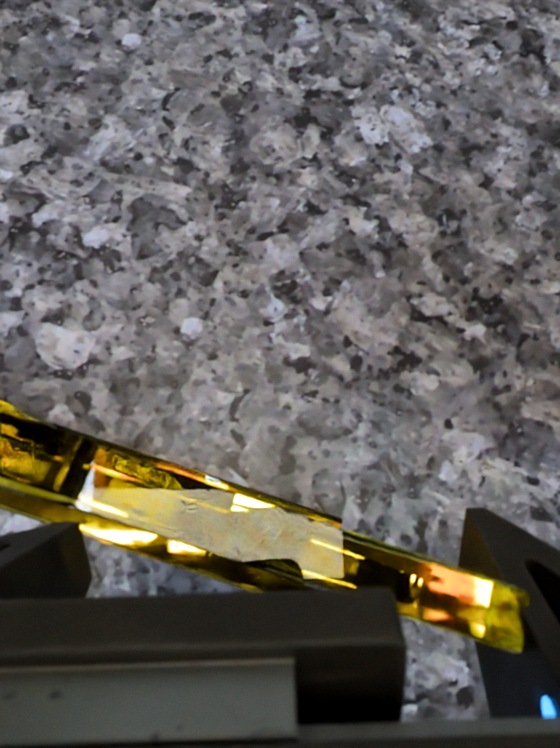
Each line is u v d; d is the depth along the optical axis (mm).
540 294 268
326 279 261
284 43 298
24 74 279
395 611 62
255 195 270
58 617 62
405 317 259
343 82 294
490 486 240
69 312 246
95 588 216
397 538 231
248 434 238
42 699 56
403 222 273
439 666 219
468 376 253
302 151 280
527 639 89
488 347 258
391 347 254
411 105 293
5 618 62
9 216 257
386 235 270
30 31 286
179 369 243
